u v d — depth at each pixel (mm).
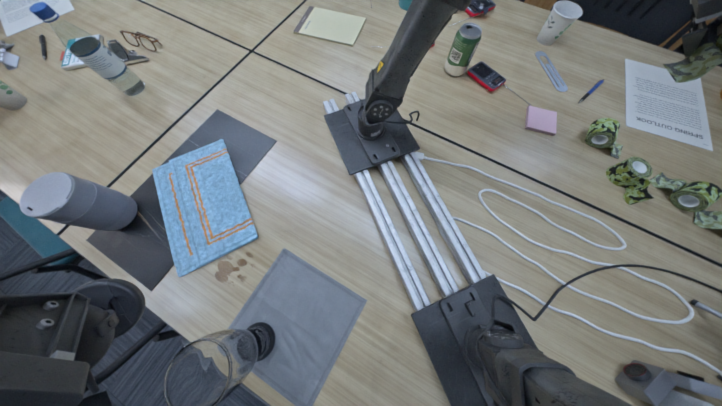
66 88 666
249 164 574
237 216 519
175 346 1066
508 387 248
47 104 644
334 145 596
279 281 477
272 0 811
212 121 621
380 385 415
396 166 575
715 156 586
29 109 638
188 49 723
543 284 476
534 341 439
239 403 991
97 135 607
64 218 408
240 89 664
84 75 684
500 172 569
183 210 522
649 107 641
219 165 564
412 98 653
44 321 130
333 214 530
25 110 637
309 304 461
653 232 516
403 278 452
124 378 1022
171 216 521
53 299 147
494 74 659
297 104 644
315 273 482
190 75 684
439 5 284
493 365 278
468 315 414
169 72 688
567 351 434
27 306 133
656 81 676
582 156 585
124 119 626
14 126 618
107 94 657
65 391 94
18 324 122
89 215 432
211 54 715
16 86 669
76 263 789
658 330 446
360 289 472
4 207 820
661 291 471
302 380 416
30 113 633
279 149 592
